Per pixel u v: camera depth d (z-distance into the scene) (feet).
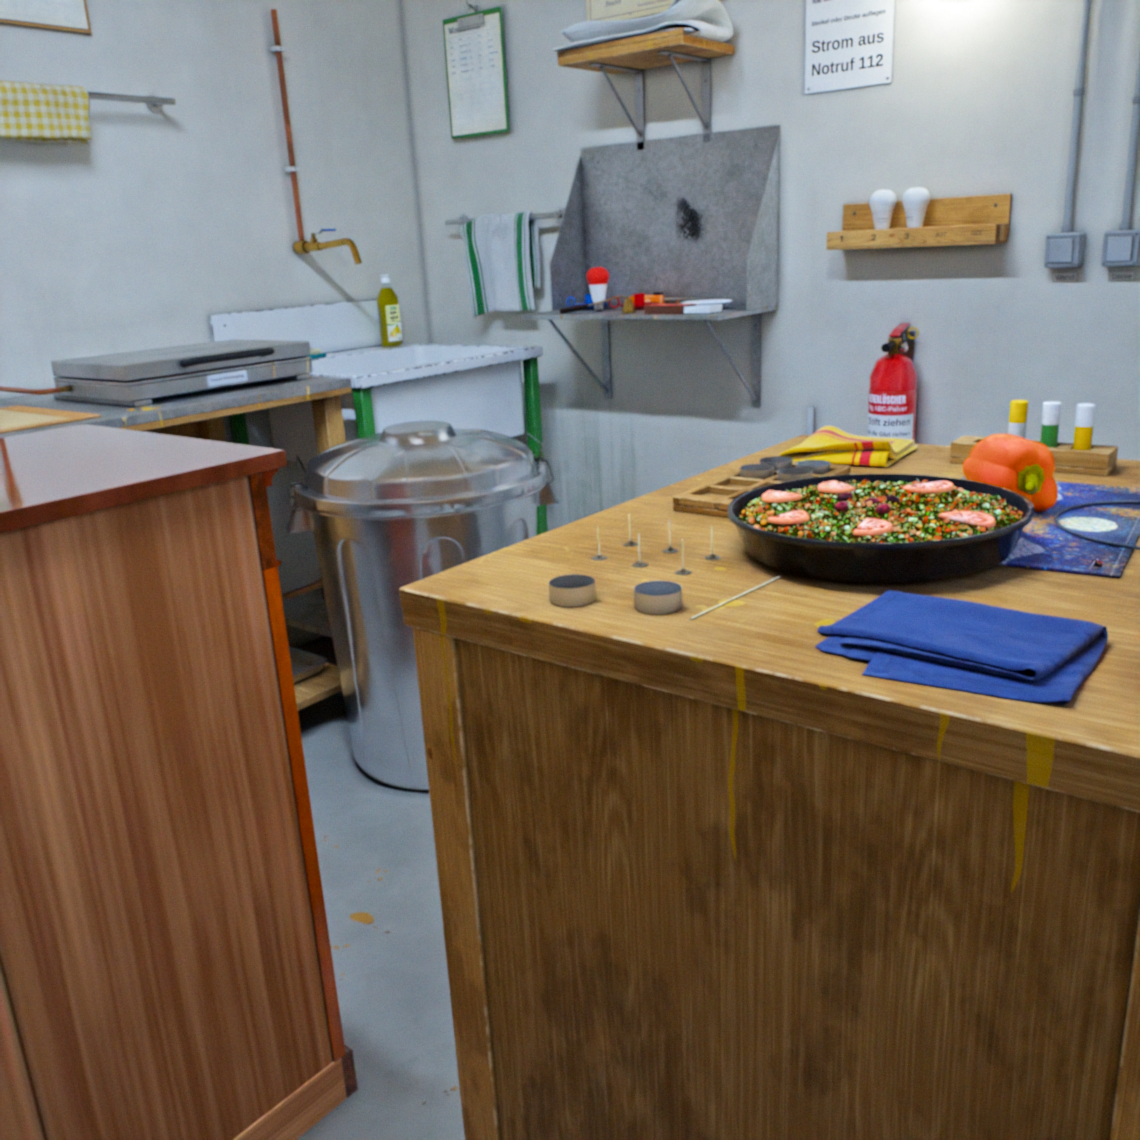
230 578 3.913
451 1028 5.198
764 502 3.233
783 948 2.501
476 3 9.677
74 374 7.301
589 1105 3.118
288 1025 4.469
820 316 8.449
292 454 9.058
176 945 3.966
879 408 7.951
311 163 9.676
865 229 8.003
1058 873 2.030
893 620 2.457
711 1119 2.811
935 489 3.181
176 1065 4.047
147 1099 3.966
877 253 8.035
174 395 7.498
